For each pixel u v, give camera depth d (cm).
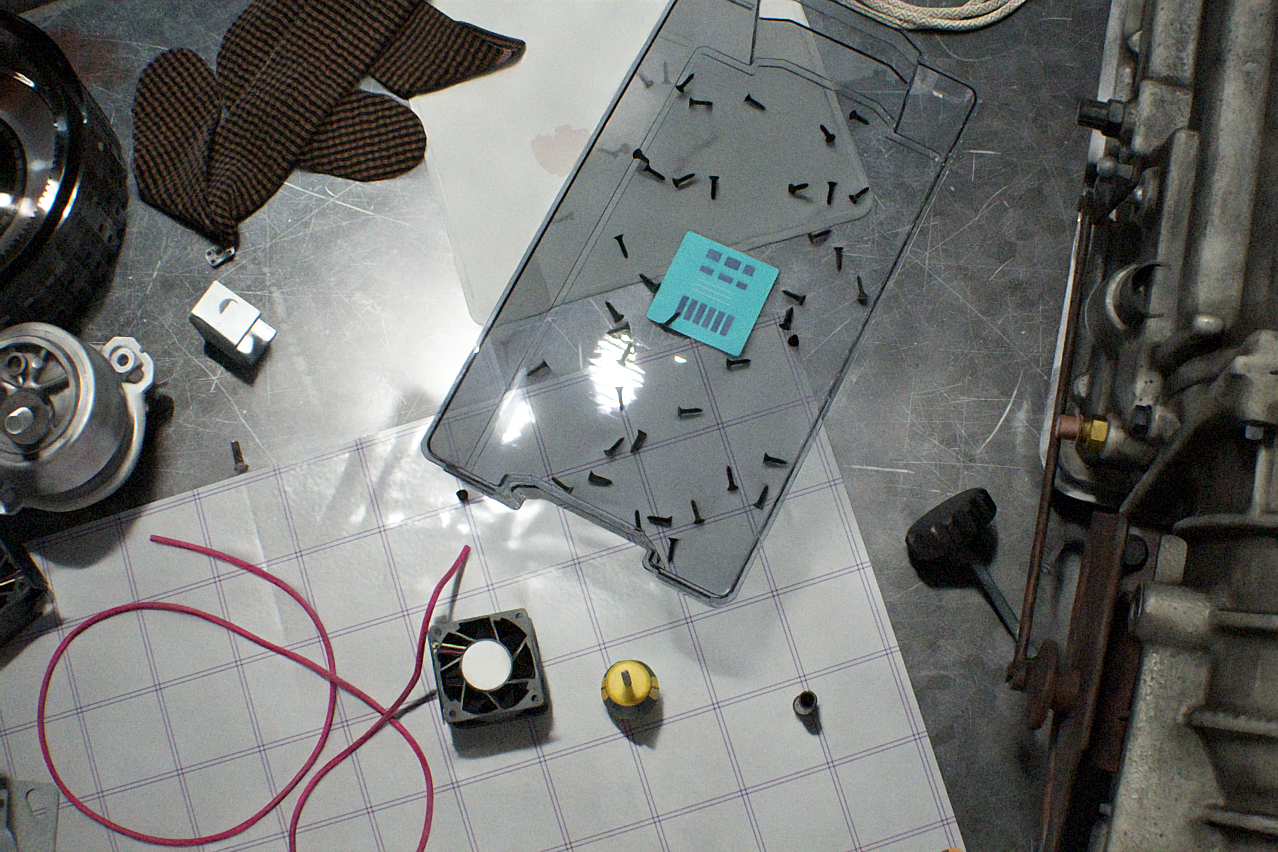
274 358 116.1
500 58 119.8
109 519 113.2
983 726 111.3
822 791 110.1
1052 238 119.1
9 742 109.5
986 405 116.3
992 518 109.6
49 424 101.4
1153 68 107.3
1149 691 88.4
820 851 109.2
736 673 111.7
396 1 120.3
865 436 115.6
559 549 113.4
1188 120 105.8
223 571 112.5
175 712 110.3
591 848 109.0
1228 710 86.0
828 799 110.0
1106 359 105.9
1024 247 118.9
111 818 108.6
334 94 119.3
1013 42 122.6
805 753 110.6
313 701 110.7
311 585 112.5
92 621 111.1
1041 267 118.6
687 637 112.2
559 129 120.1
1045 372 116.9
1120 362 104.3
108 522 113.1
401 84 120.0
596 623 112.3
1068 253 118.9
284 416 115.1
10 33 110.5
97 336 116.2
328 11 120.2
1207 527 90.0
